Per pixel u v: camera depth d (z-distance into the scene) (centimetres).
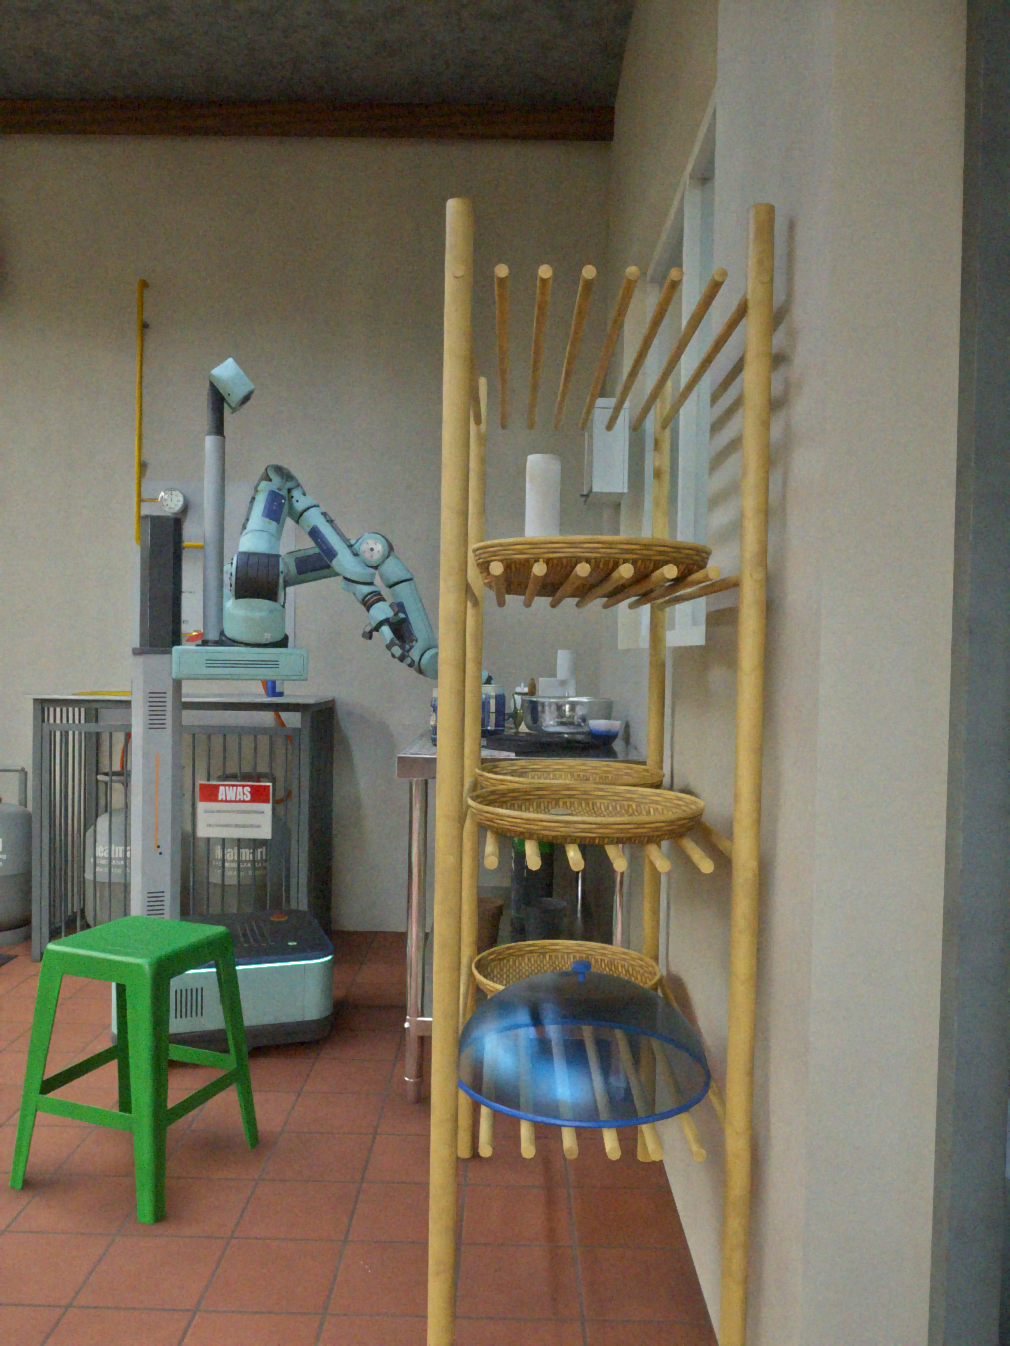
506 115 356.2
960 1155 107.1
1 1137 212.6
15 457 374.4
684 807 153.8
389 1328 154.7
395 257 371.6
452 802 125.9
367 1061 256.8
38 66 336.9
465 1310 159.4
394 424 373.1
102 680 376.2
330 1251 174.5
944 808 110.2
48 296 372.8
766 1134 127.8
